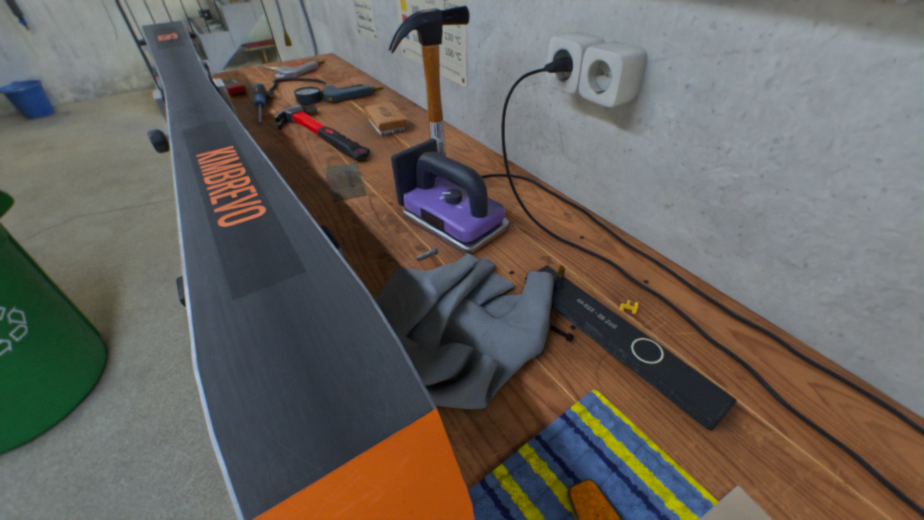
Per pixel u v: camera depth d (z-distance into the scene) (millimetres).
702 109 458
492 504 335
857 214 375
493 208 601
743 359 444
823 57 351
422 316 476
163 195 2362
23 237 2068
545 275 499
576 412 396
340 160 815
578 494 332
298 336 258
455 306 474
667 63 471
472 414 400
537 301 485
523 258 578
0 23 3124
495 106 781
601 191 637
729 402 384
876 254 374
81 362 1339
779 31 370
